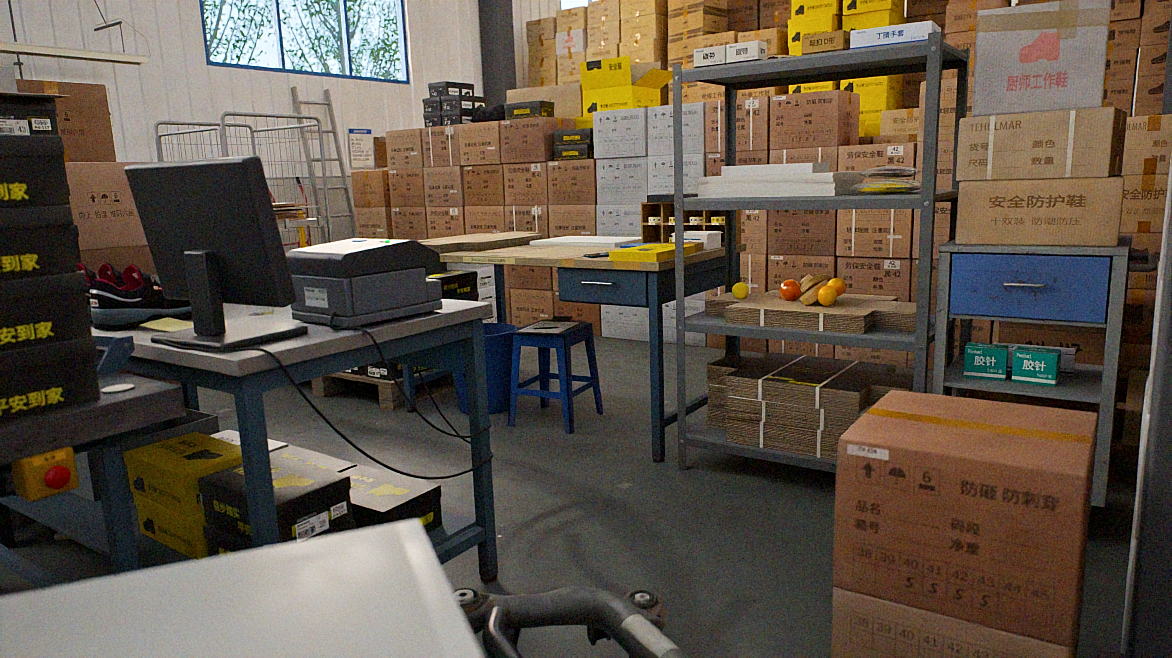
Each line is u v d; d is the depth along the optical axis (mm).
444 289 4268
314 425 3803
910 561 1473
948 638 1452
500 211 5968
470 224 6168
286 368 1665
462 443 3463
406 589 723
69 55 5645
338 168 8173
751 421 2872
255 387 1604
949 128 4124
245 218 1592
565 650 1921
